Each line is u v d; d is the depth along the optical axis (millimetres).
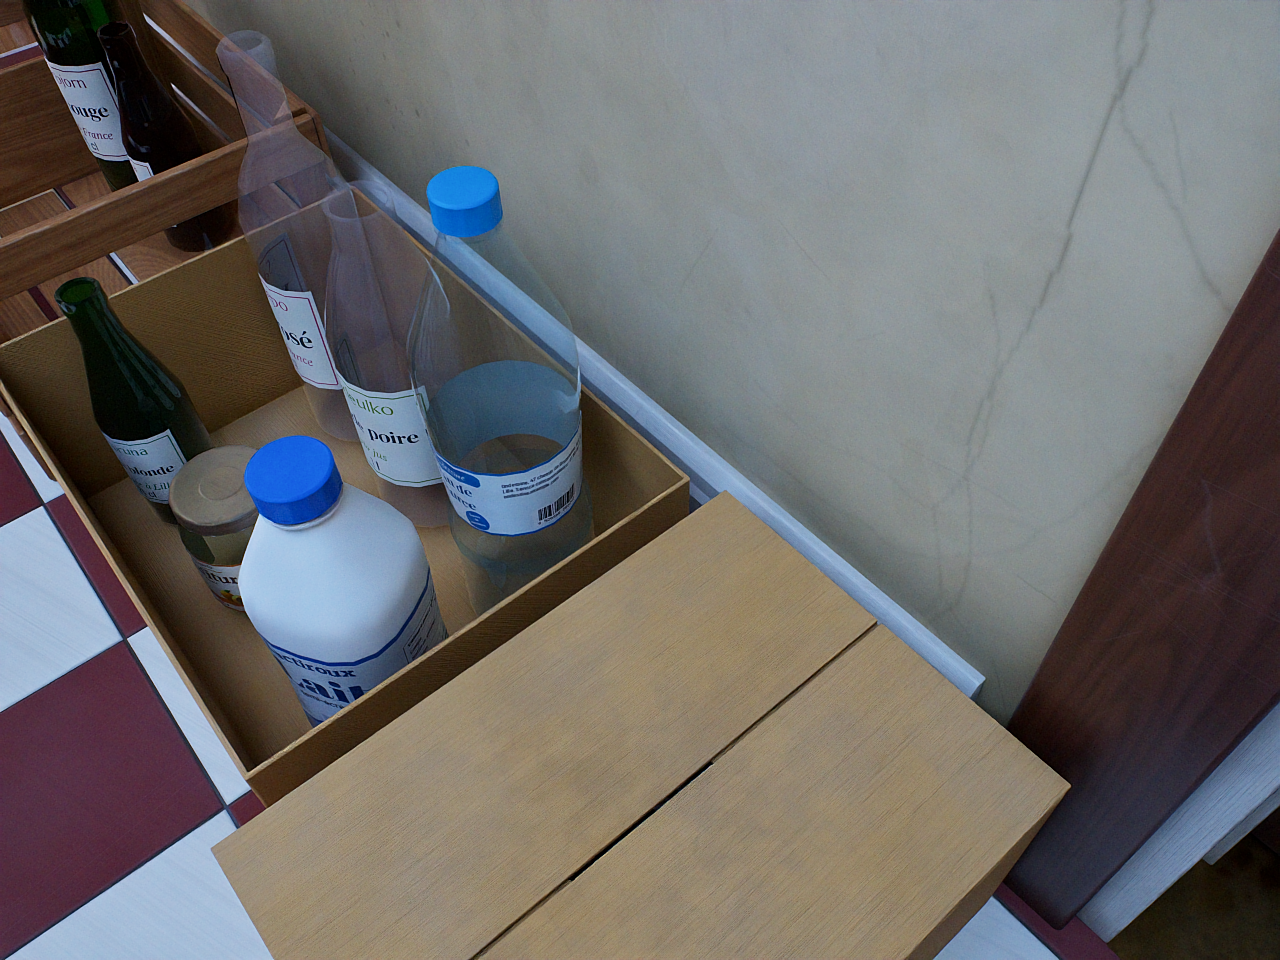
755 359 528
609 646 500
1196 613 365
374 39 686
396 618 505
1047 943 558
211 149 1009
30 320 891
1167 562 362
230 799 620
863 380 468
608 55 492
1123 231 326
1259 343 293
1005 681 503
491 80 592
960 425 433
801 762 460
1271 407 301
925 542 495
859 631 502
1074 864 512
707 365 568
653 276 564
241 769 472
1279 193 283
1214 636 364
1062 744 466
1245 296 290
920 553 503
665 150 495
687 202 503
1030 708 470
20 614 707
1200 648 372
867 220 413
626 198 545
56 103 967
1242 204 293
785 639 500
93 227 679
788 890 425
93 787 627
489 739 471
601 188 559
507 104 592
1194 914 561
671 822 445
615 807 449
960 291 394
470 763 464
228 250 722
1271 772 397
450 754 467
